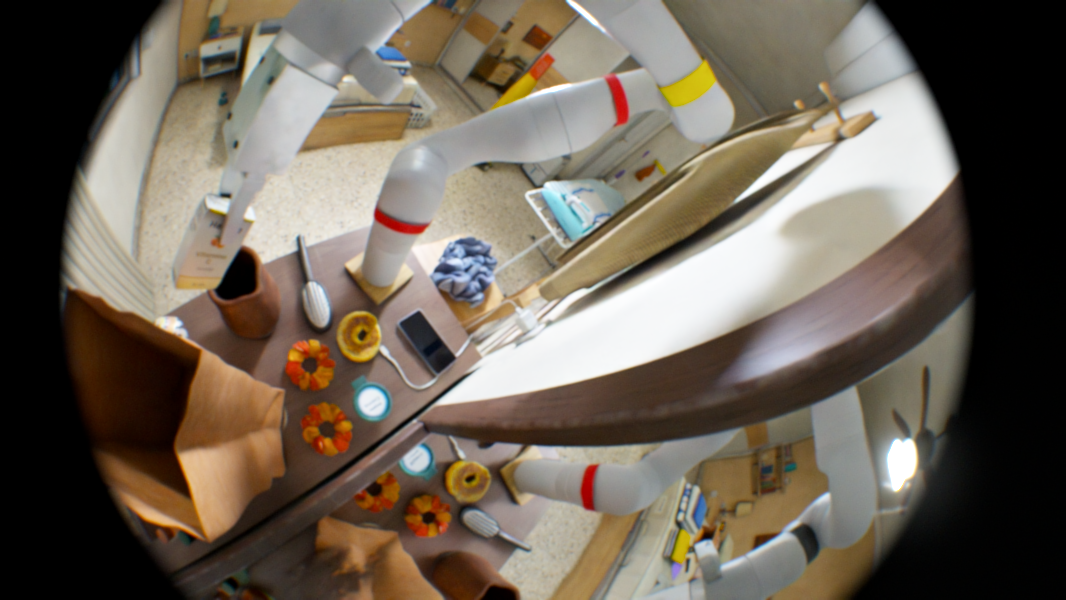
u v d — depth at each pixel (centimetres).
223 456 10.1
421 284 62.1
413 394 49.6
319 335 42.3
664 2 129.5
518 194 265.2
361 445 38.3
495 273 190.7
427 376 53.3
